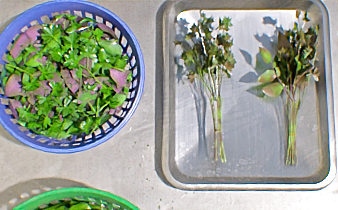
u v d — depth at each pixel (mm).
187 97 833
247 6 854
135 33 854
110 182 810
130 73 772
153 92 836
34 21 859
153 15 859
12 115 782
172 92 828
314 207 801
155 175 812
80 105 746
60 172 814
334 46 847
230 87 835
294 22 854
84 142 775
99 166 815
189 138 821
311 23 854
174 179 790
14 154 820
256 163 813
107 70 771
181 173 810
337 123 824
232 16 857
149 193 807
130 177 811
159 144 820
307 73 827
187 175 810
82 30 781
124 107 803
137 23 857
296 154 805
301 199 803
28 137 755
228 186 788
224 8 857
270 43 848
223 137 821
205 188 788
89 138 791
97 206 728
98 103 764
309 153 815
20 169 815
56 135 770
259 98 832
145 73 842
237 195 805
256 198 804
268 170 811
